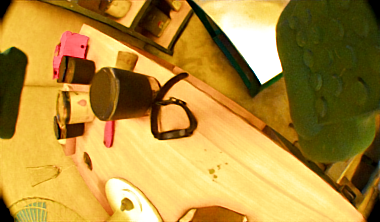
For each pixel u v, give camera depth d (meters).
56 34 0.557
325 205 0.119
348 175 0.415
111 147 0.303
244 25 0.293
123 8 0.669
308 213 0.133
